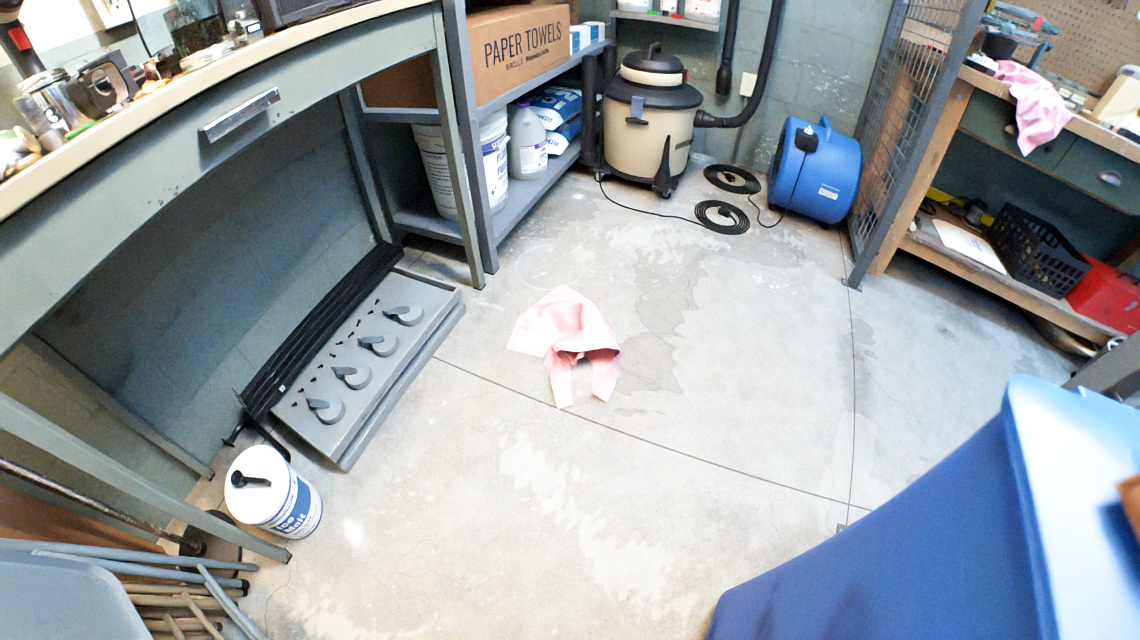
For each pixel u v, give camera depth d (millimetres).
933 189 1305
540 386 1072
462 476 911
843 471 850
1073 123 527
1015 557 106
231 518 787
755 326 1181
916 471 808
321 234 1130
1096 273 757
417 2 587
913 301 1237
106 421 562
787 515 800
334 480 890
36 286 223
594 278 1330
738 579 718
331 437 888
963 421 878
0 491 320
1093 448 94
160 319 678
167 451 704
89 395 517
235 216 818
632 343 1155
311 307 1181
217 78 341
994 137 730
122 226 309
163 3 422
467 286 1323
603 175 1698
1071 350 942
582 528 826
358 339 1063
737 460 908
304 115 867
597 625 681
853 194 1244
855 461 863
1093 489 86
